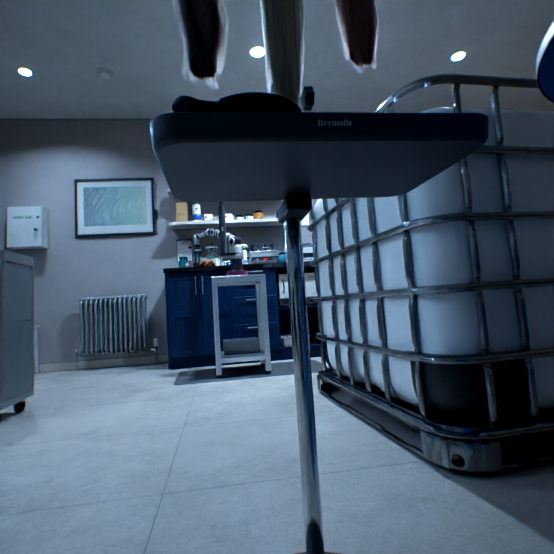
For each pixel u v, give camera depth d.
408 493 0.978
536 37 3.121
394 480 1.052
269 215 4.056
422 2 2.659
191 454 1.337
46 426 1.801
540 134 1.237
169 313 3.335
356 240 1.602
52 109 3.709
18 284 2.068
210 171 0.448
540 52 0.368
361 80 3.554
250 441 1.429
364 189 0.562
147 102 3.693
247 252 3.984
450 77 1.146
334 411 1.746
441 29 2.942
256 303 3.446
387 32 2.933
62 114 3.811
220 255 2.932
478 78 1.164
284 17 0.617
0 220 3.714
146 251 3.857
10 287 1.988
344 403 1.870
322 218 1.941
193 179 0.471
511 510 0.878
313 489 0.567
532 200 1.201
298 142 0.382
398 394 1.382
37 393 2.617
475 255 1.111
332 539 0.810
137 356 3.738
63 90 3.411
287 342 3.475
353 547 0.780
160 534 0.869
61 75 3.200
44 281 3.705
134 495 1.063
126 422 1.782
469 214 1.108
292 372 2.770
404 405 1.437
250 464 1.221
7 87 3.322
